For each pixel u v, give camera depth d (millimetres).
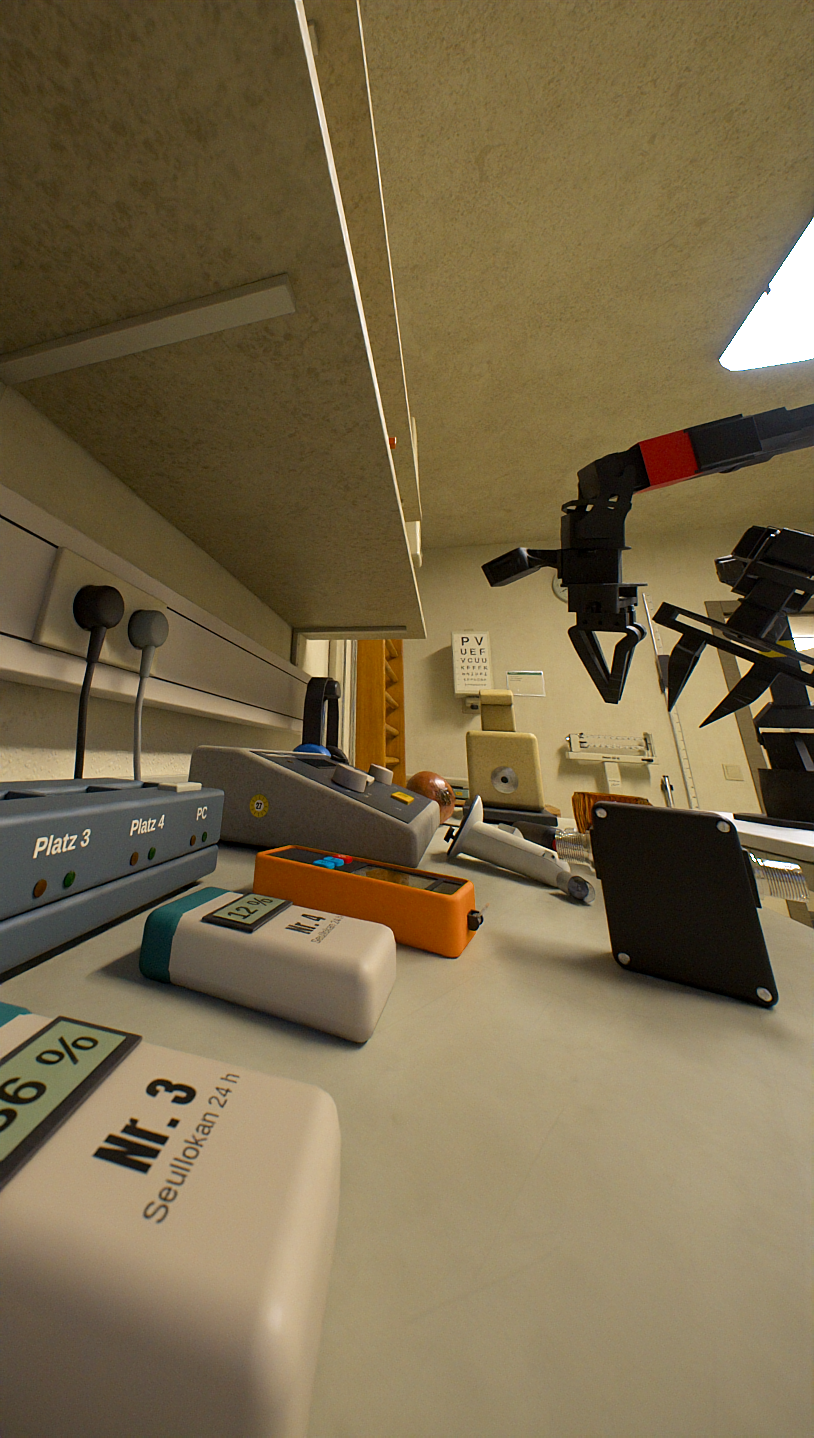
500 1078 138
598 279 1524
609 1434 65
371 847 378
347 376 367
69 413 432
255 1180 74
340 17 410
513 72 1084
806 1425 68
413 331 1756
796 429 379
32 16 194
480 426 2224
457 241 1443
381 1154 109
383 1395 68
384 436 433
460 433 2280
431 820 504
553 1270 86
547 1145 115
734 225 1349
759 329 1568
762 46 1019
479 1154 111
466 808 766
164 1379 55
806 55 1027
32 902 176
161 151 236
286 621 1088
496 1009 178
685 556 2962
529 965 219
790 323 1533
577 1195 102
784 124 1136
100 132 230
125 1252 63
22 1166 73
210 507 584
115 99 218
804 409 385
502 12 999
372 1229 91
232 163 238
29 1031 107
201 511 596
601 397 2000
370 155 502
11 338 354
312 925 186
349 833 388
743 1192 106
